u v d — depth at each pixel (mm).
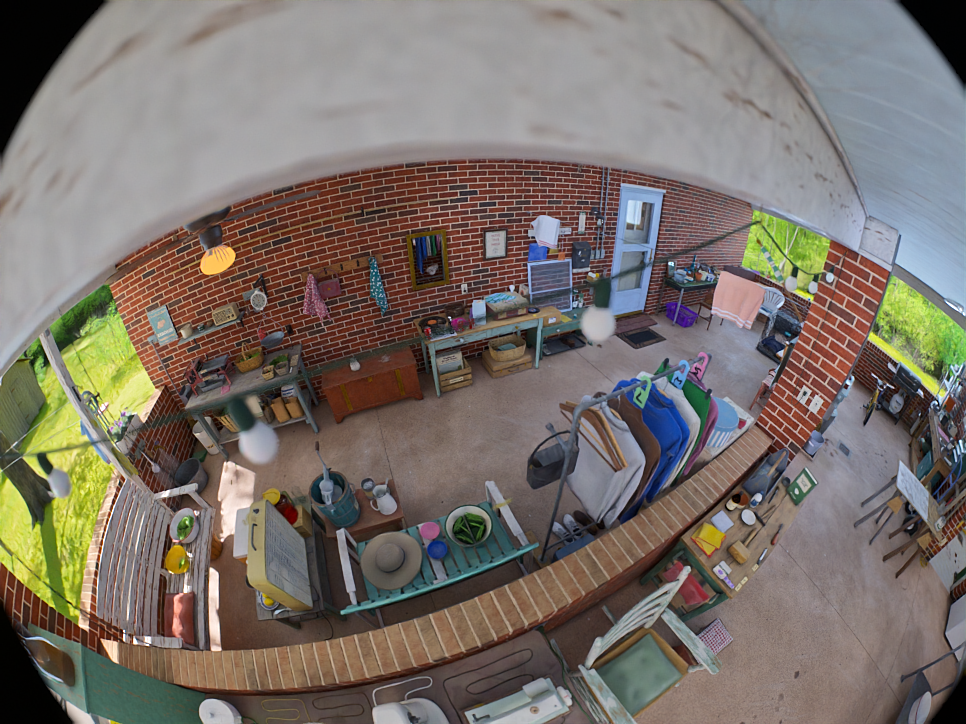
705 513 1611
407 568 1634
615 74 142
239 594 1556
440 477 2680
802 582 1489
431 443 2999
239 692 613
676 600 1548
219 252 1107
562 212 3514
